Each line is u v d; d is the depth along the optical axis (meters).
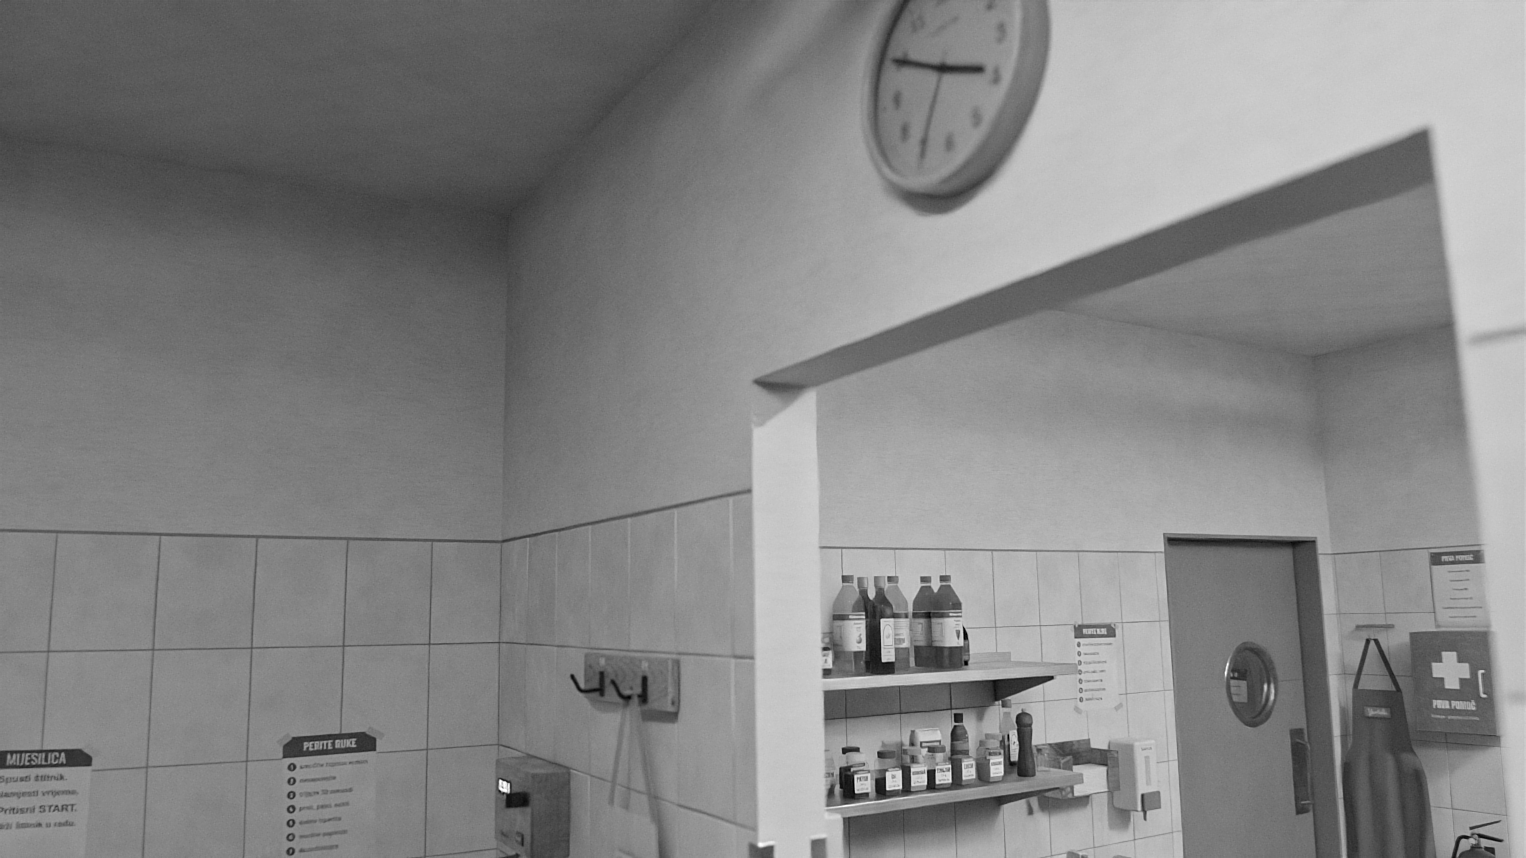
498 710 2.710
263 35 1.960
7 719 2.184
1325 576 4.552
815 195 1.570
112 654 2.300
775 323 1.645
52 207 2.361
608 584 2.144
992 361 3.740
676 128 2.008
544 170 2.609
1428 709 4.062
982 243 1.248
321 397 2.602
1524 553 0.732
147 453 2.392
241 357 2.522
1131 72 1.070
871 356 1.551
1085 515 3.863
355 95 2.203
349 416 2.629
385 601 2.609
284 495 2.527
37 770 2.195
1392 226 3.076
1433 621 4.202
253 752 2.413
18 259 2.313
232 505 2.467
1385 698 4.275
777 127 1.680
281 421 2.547
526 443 2.650
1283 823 4.345
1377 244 3.234
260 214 2.589
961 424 3.626
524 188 2.718
